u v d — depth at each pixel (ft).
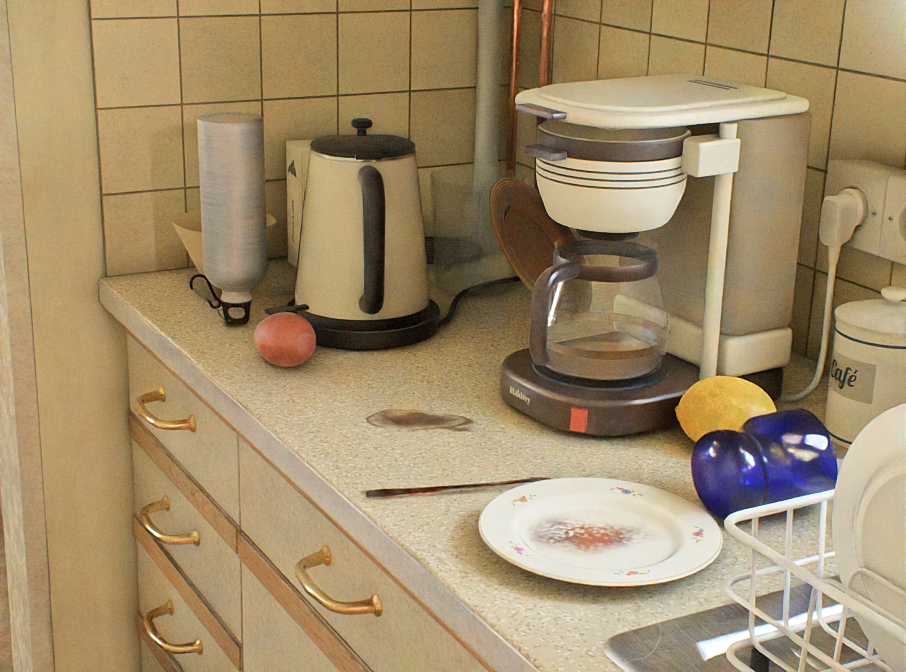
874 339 4.481
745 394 4.452
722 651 3.465
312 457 4.461
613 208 4.477
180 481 5.912
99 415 6.427
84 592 6.643
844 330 4.560
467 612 3.636
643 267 4.632
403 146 5.386
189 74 6.148
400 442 4.589
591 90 4.642
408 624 4.206
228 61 6.212
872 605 3.018
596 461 4.483
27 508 6.391
